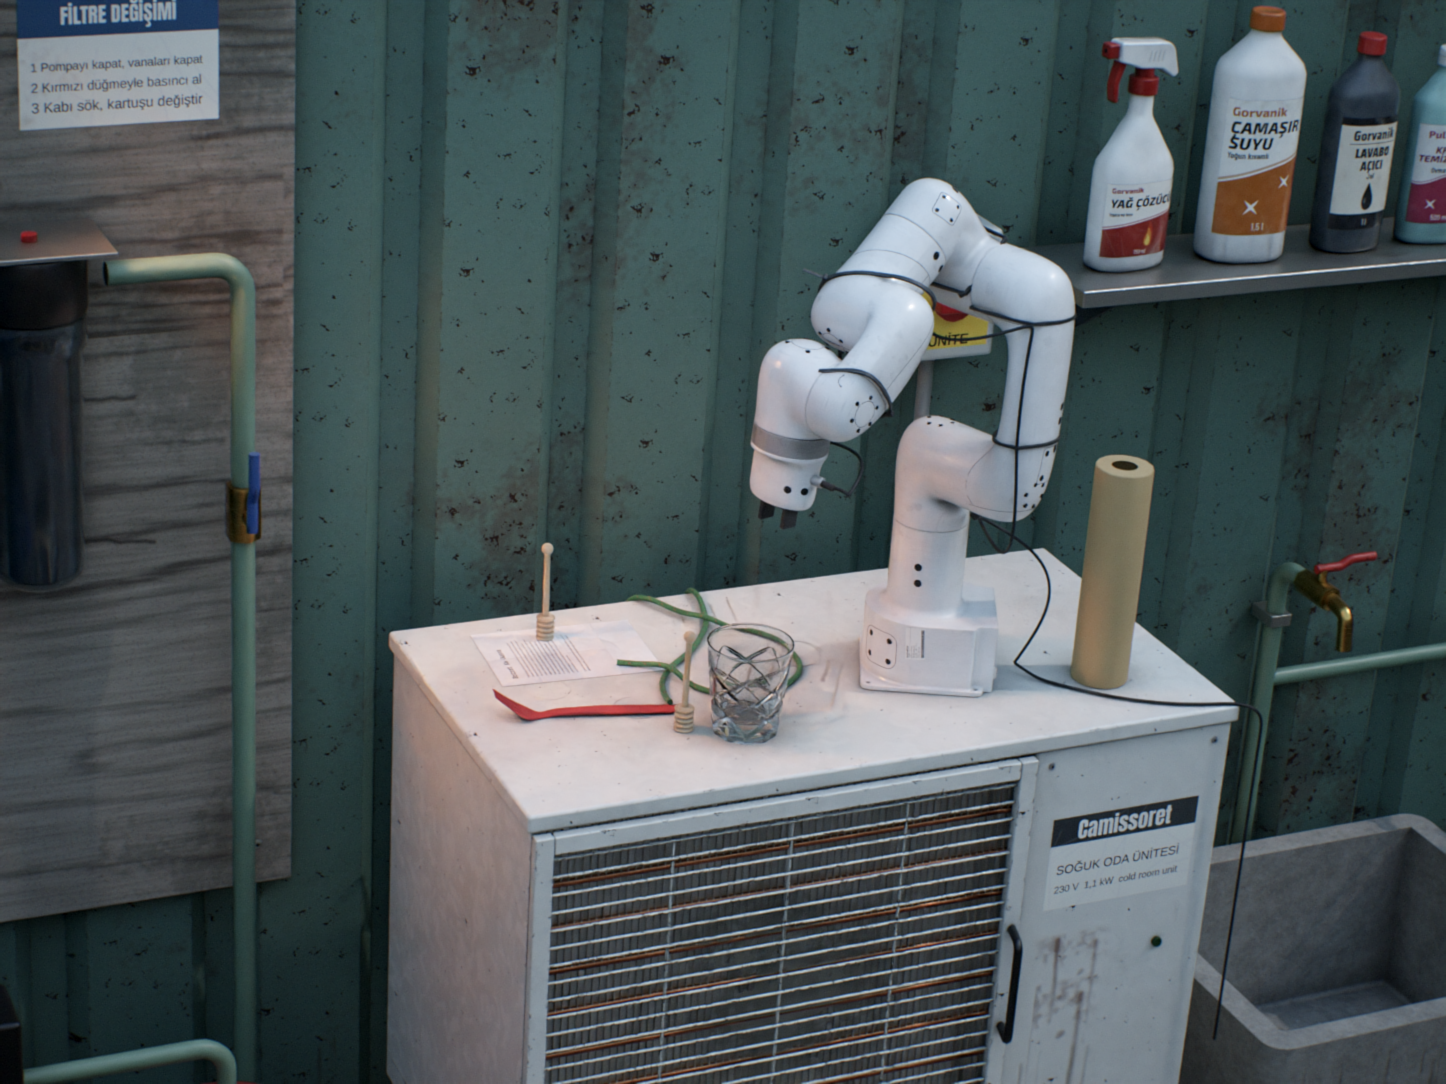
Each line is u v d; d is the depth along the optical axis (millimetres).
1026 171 3491
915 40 3388
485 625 3300
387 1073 3489
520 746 3048
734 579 3571
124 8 2965
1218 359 3711
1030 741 3134
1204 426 3745
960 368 3561
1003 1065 3305
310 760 3409
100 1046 3443
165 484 3181
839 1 3307
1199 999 3637
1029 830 3169
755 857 3092
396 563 3379
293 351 3206
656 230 3326
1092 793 3203
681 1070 3156
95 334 3085
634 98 3253
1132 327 3639
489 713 3110
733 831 3017
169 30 2992
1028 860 3203
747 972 3140
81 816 3294
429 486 3342
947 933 3234
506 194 3235
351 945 3529
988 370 3578
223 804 3360
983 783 3118
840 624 3358
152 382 3131
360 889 3504
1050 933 3257
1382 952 4097
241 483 3143
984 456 3090
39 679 3209
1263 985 4028
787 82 3326
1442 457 3942
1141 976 3337
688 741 3080
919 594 3194
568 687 3175
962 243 3030
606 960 3061
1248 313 3702
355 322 3222
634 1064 3133
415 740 3243
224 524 3227
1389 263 3558
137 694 3264
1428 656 3992
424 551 3375
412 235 3232
